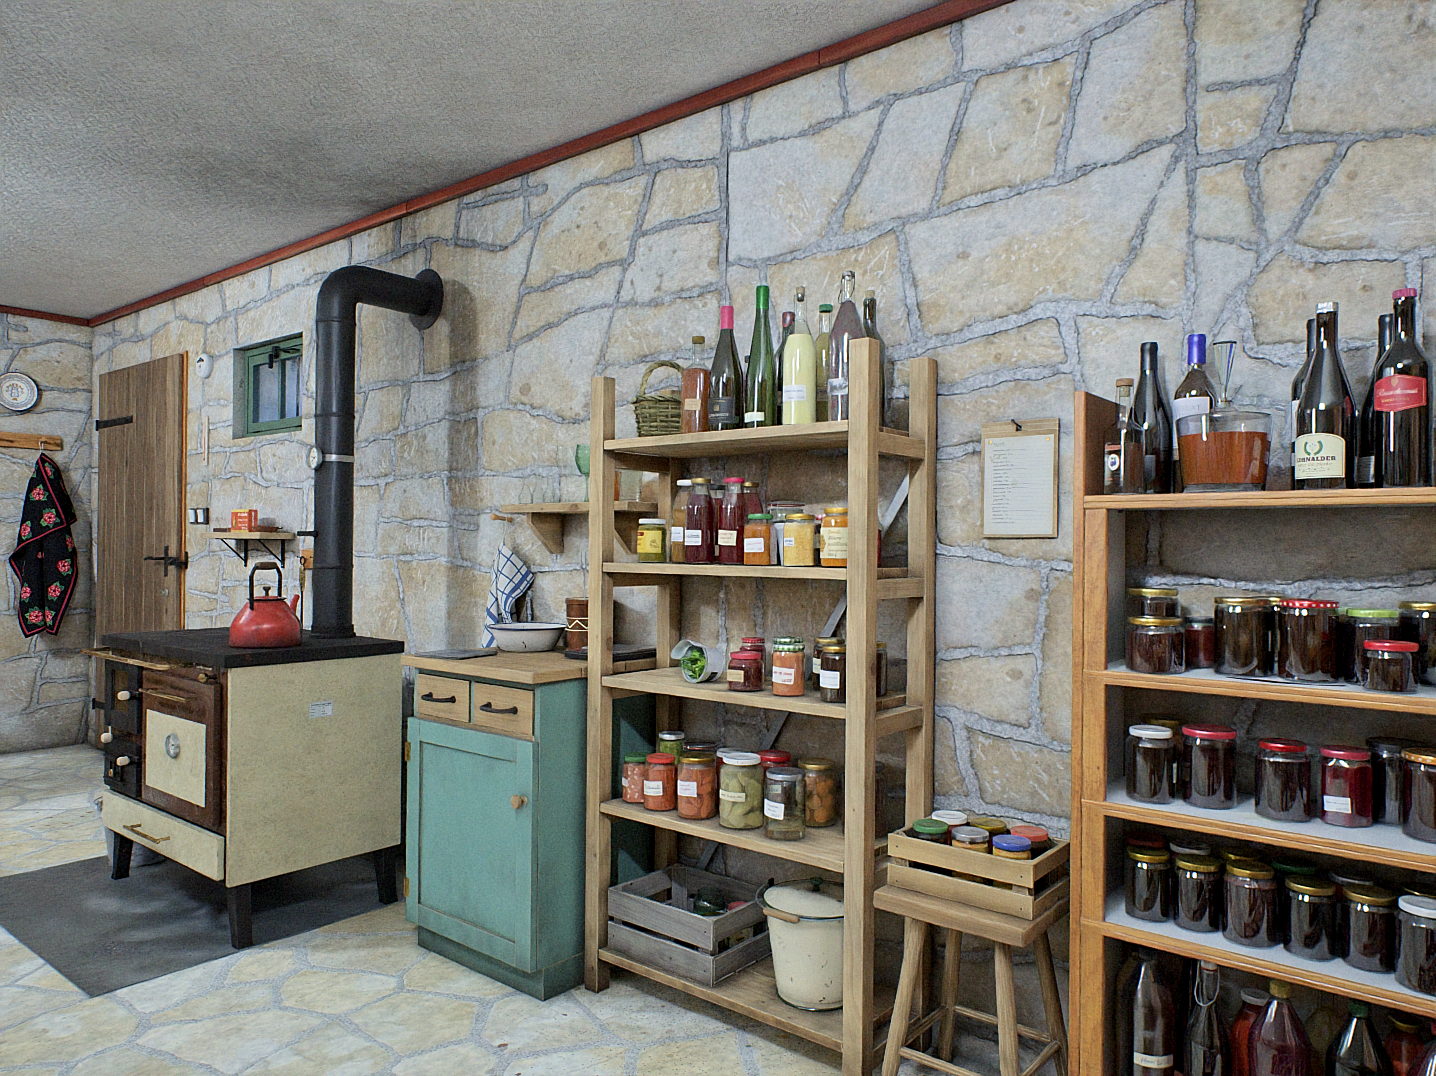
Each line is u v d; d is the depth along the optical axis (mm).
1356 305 1705
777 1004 2151
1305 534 1750
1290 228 1771
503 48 2395
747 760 2220
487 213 3228
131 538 4953
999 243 2114
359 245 3714
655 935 2502
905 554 2255
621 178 2840
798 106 2448
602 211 2888
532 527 2893
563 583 2980
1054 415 2037
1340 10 1724
